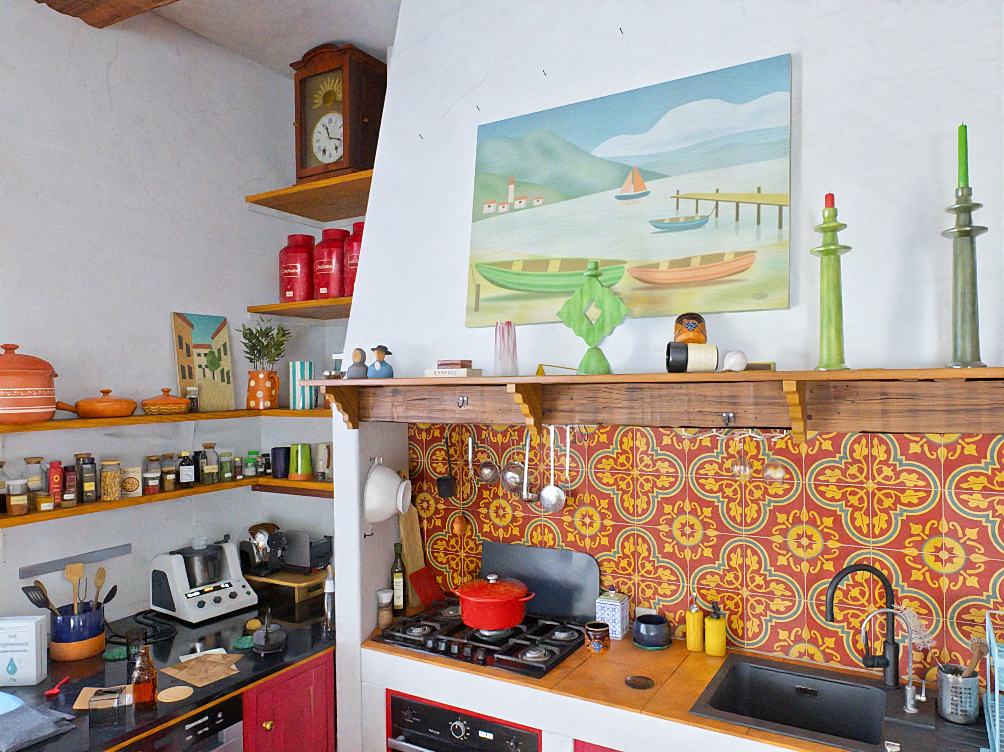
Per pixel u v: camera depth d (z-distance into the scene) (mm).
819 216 1875
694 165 2035
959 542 2165
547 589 2855
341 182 3211
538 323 2248
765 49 2008
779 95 1937
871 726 2167
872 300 1784
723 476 2525
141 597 3021
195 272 3278
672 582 2624
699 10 2127
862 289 1799
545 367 2232
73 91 2794
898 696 2102
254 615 2945
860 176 1836
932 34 1794
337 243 3287
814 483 2373
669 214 2054
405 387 2481
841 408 1775
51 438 2703
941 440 2188
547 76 2375
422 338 2497
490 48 2514
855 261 1816
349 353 2664
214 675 2336
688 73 2118
